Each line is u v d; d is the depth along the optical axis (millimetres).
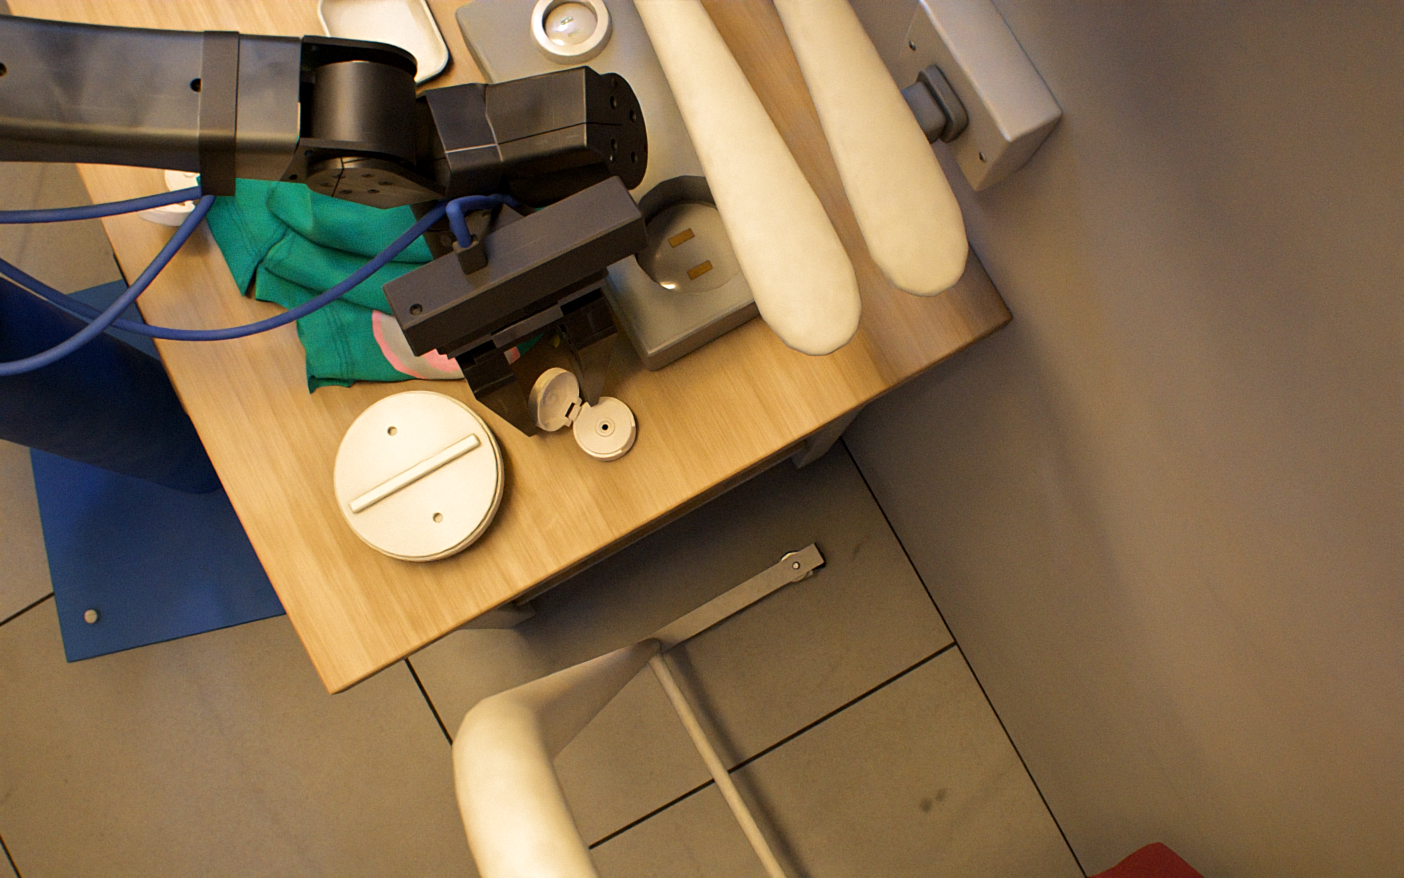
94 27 593
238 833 1680
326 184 657
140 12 930
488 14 870
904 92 702
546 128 673
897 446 1464
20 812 1678
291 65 624
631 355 901
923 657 1718
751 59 928
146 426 1393
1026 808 1694
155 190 913
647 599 1724
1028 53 676
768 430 895
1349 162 468
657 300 846
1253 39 485
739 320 879
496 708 266
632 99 717
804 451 1590
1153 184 624
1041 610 1236
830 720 1707
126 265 906
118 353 1319
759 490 1743
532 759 248
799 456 1649
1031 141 695
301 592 878
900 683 1713
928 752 1702
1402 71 413
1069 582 1104
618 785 1694
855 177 542
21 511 1730
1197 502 767
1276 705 798
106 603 1704
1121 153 639
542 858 229
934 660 1717
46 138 581
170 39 606
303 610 877
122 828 1678
